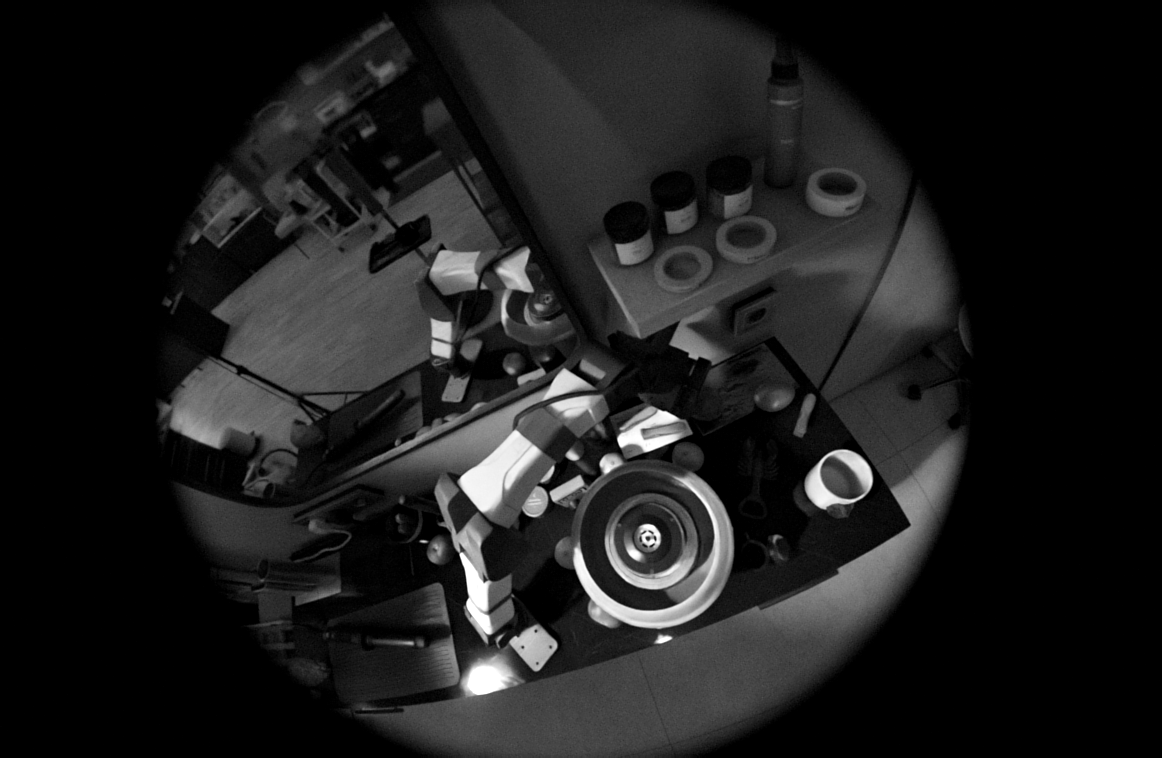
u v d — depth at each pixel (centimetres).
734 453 67.4
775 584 55.0
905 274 73.4
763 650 106.2
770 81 28.7
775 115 30.6
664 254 37.3
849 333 90.7
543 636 62.6
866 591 102.3
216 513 67.9
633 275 38.5
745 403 71.0
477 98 28.3
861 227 33.5
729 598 56.5
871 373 126.7
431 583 75.9
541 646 61.8
